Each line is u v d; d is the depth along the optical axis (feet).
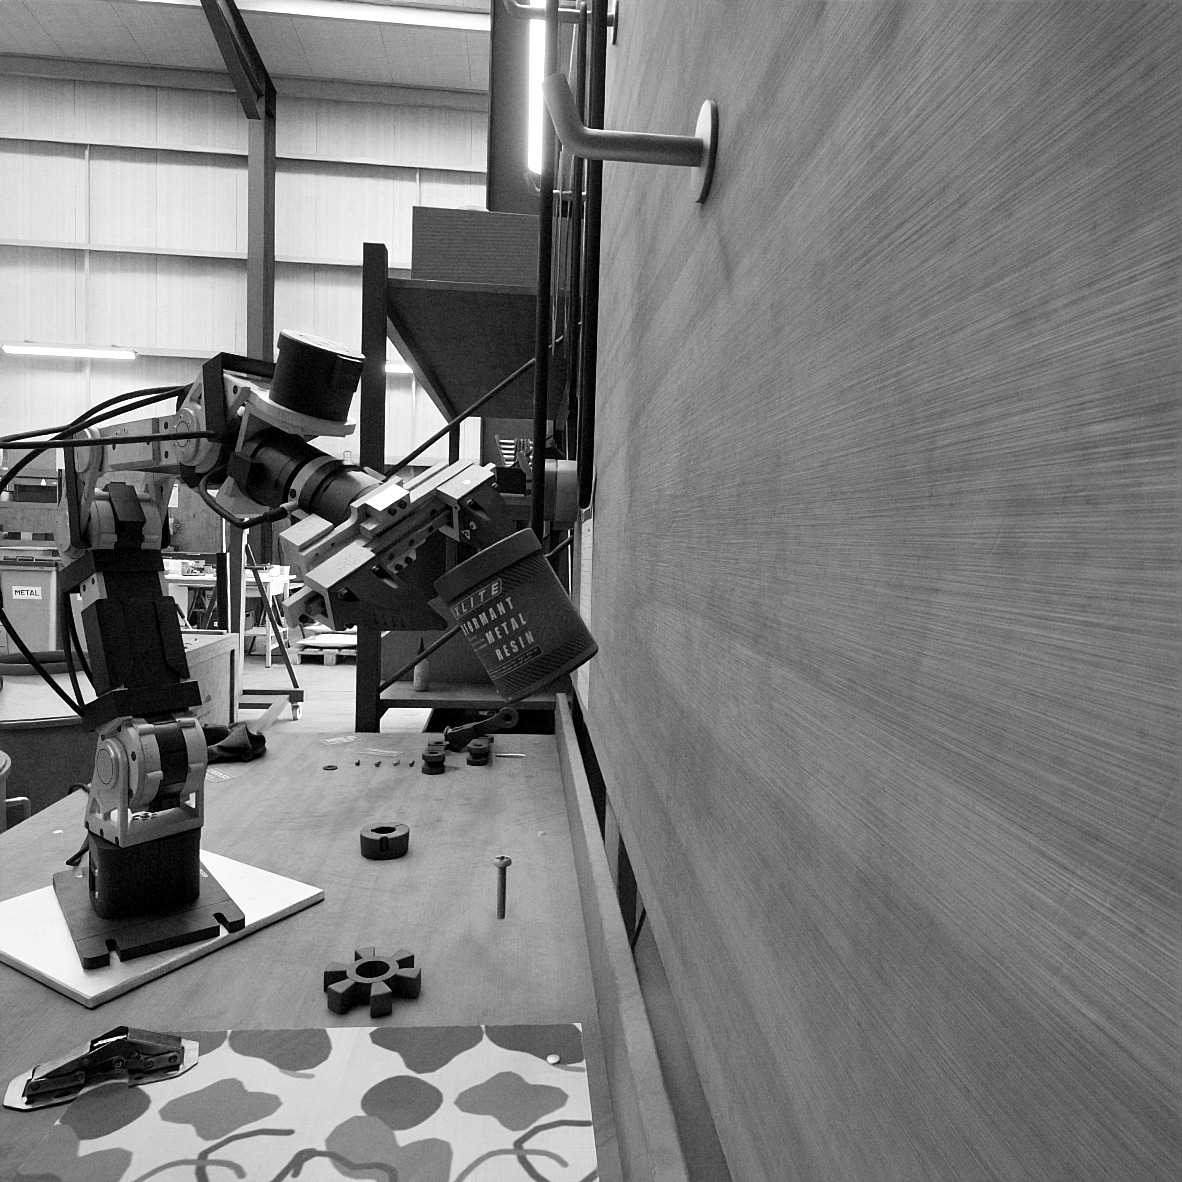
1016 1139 0.482
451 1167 1.612
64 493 2.580
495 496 2.012
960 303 0.571
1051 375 0.470
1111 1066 0.408
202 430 2.090
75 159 34.648
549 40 2.188
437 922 2.624
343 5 30.358
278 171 35.374
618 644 2.533
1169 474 0.381
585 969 2.369
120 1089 1.802
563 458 5.607
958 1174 0.543
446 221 5.319
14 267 34.699
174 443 2.150
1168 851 0.376
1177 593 0.375
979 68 0.555
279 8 30.143
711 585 1.303
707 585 1.332
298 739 4.821
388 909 2.703
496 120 17.760
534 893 2.859
